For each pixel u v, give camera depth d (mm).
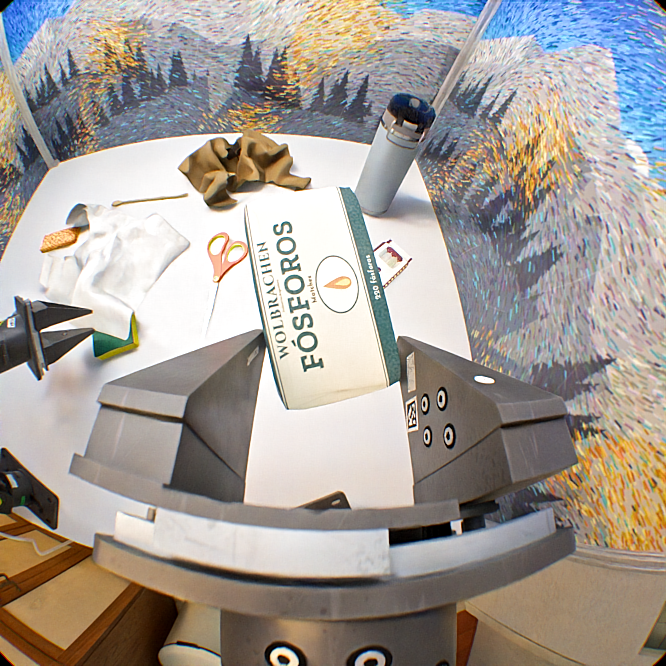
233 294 431
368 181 465
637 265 168
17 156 270
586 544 174
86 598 307
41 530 506
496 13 212
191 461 52
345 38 347
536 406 56
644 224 148
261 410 384
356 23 310
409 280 511
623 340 193
